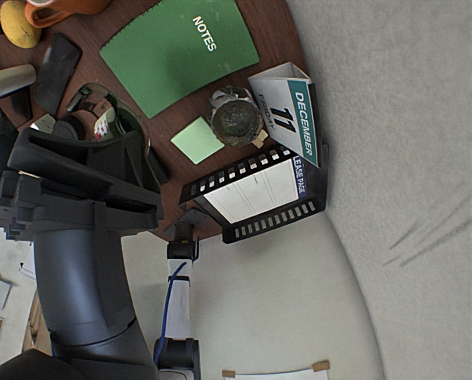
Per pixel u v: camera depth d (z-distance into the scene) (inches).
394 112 3.62
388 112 3.94
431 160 2.66
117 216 2.77
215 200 16.79
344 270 13.98
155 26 5.03
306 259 16.99
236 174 12.20
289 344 11.84
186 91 8.31
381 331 6.97
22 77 3.30
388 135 4.51
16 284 31.04
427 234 3.35
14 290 28.57
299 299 14.58
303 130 7.26
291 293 15.41
